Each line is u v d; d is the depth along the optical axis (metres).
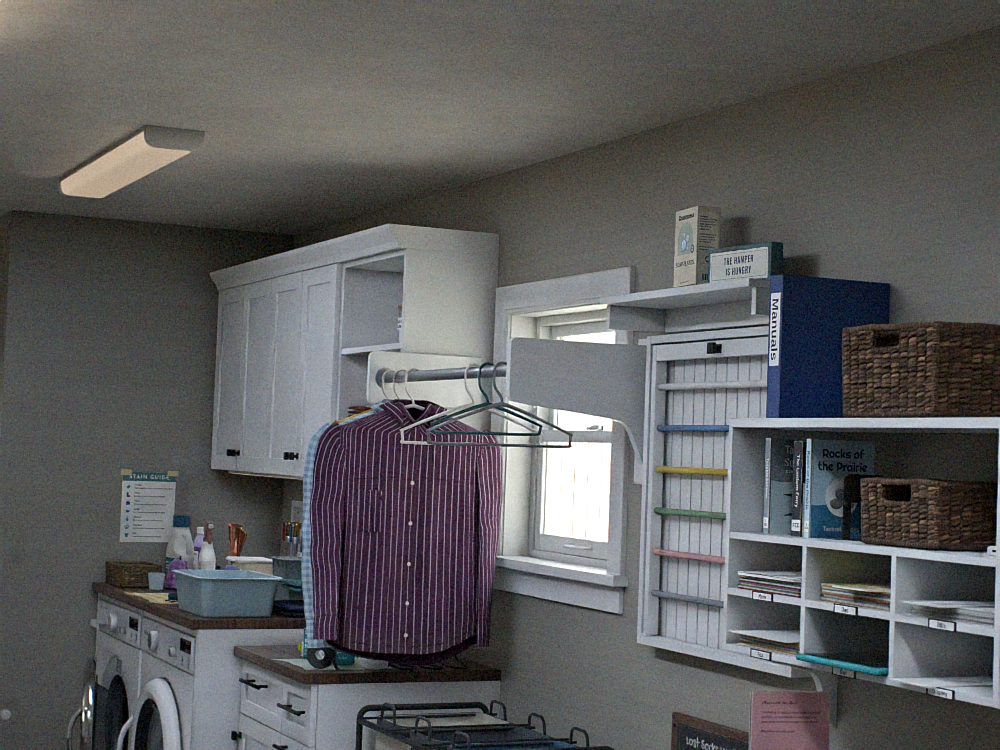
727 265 4.137
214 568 6.850
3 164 5.822
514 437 5.487
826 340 3.719
